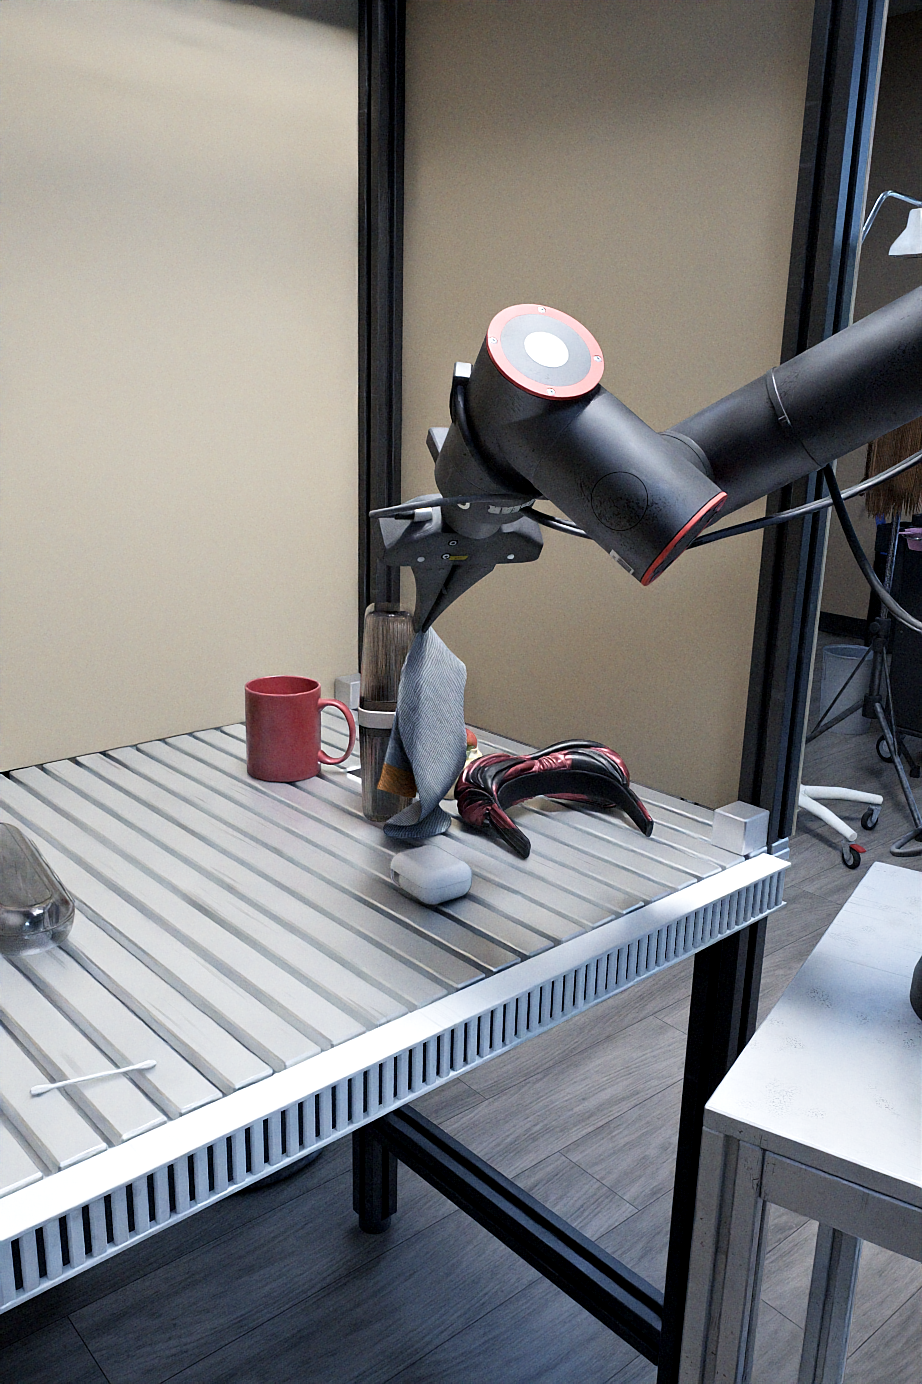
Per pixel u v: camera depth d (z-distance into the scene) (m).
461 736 1.072
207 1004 0.781
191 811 1.116
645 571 0.726
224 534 1.329
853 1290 1.193
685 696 1.162
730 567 1.095
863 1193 0.673
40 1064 0.726
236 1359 1.480
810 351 0.763
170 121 1.180
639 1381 1.463
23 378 1.136
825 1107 0.718
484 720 1.399
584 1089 2.062
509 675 1.352
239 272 1.270
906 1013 0.829
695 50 1.031
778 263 1.005
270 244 1.288
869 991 0.858
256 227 1.272
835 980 0.872
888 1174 0.660
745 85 1.000
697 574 1.125
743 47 0.995
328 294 1.354
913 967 0.895
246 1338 1.512
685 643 1.150
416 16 1.285
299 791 1.177
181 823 1.092
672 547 0.708
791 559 0.999
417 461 1.412
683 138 1.055
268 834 1.066
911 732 3.781
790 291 0.958
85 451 1.195
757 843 1.056
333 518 1.430
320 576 1.436
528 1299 1.588
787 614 1.011
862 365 0.732
